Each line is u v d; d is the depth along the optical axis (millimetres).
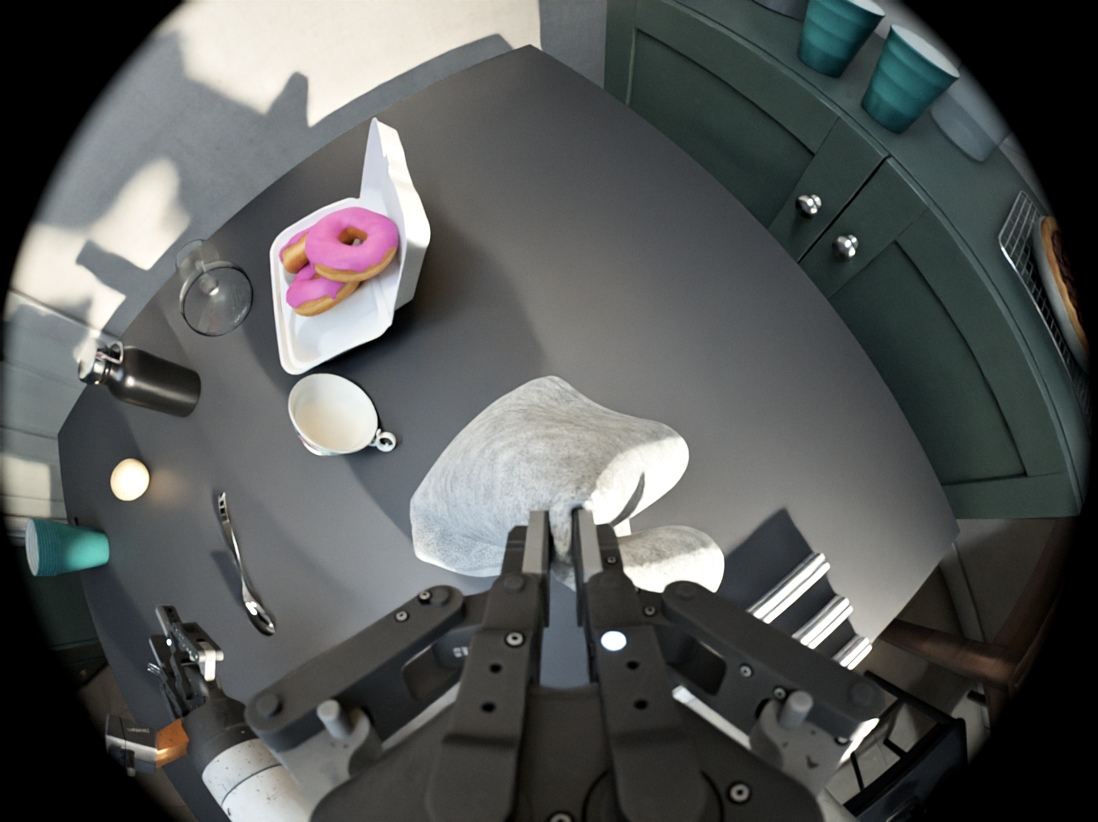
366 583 387
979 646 356
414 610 86
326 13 398
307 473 416
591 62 800
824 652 333
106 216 403
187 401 430
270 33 370
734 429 392
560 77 519
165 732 152
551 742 54
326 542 399
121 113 288
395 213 390
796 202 411
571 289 435
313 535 401
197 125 422
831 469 374
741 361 405
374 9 440
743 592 358
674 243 439
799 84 304
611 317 425
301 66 465
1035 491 249
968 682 785
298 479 415
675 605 84
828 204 392
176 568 404
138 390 345
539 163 477
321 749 53
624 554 172
